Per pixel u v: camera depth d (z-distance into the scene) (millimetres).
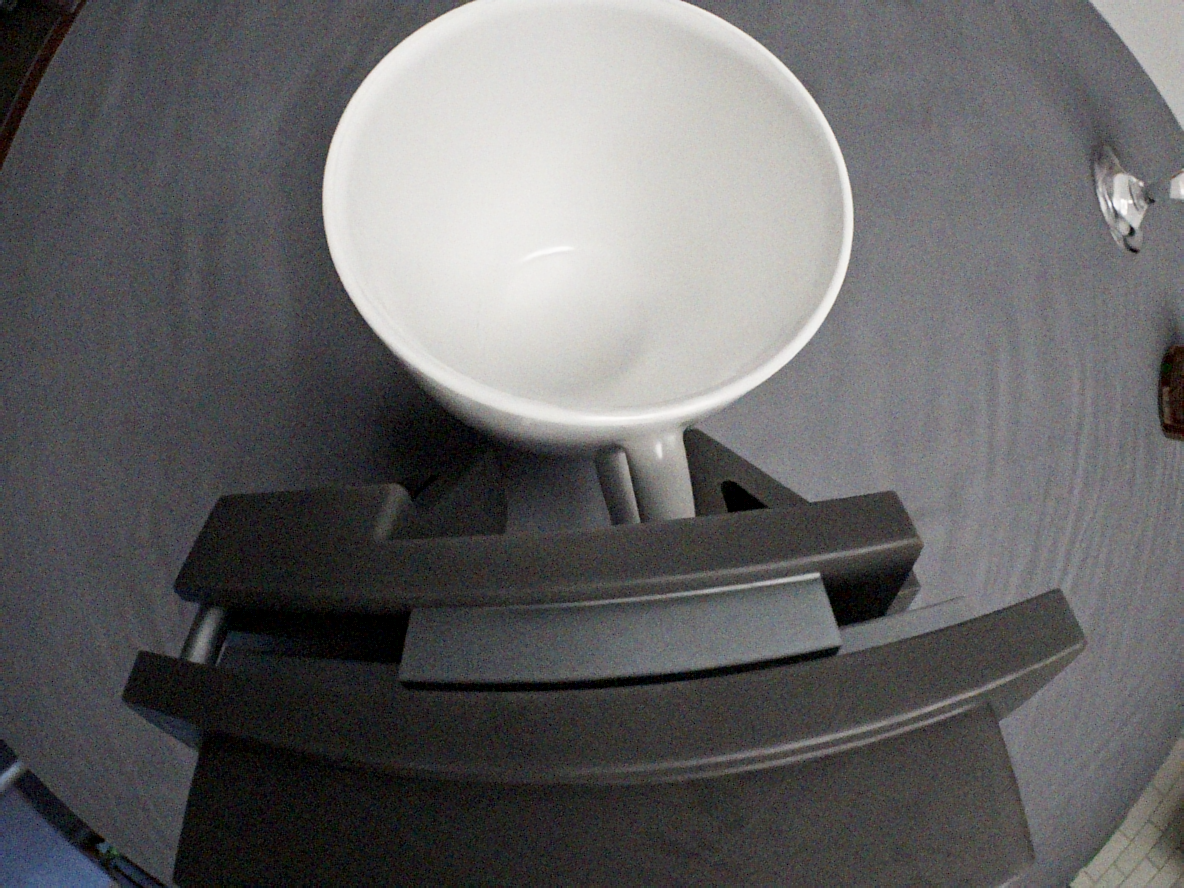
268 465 191
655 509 75
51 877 285
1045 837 279
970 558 210
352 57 167
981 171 183
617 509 122
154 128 163
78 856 387
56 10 575
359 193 71
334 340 185
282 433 189
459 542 51
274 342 184
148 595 197
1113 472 211
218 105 165
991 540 210
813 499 201
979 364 196
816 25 171
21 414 178
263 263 179
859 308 191
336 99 170
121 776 217
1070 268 191
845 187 66
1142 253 191
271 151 171
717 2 169
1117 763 274
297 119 170
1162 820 370
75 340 176
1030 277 191
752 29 171
